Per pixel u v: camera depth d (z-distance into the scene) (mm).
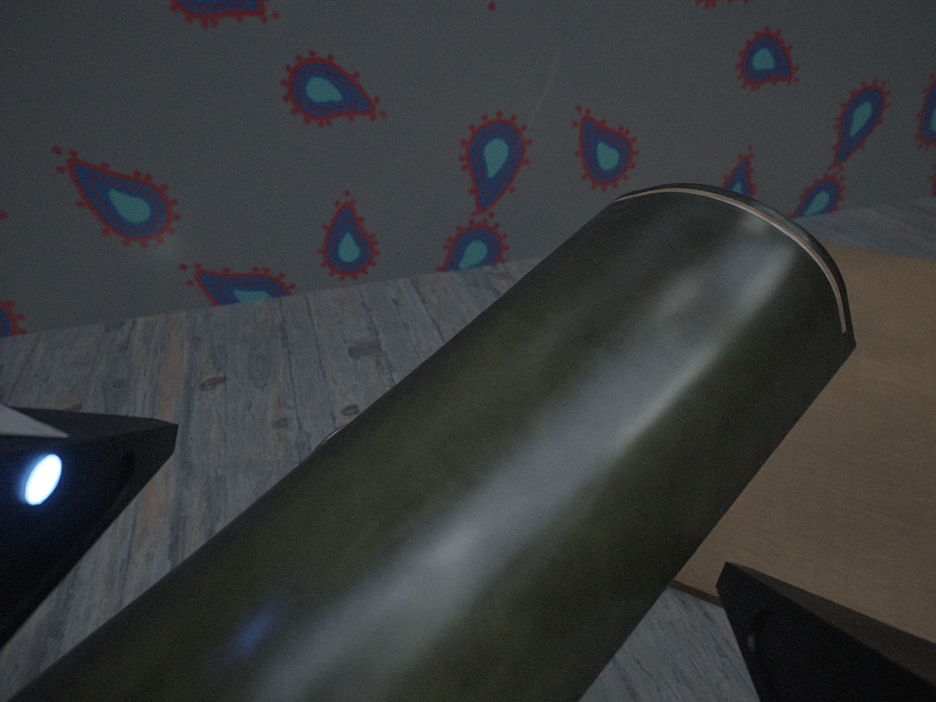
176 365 292
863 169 440
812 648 79
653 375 96
